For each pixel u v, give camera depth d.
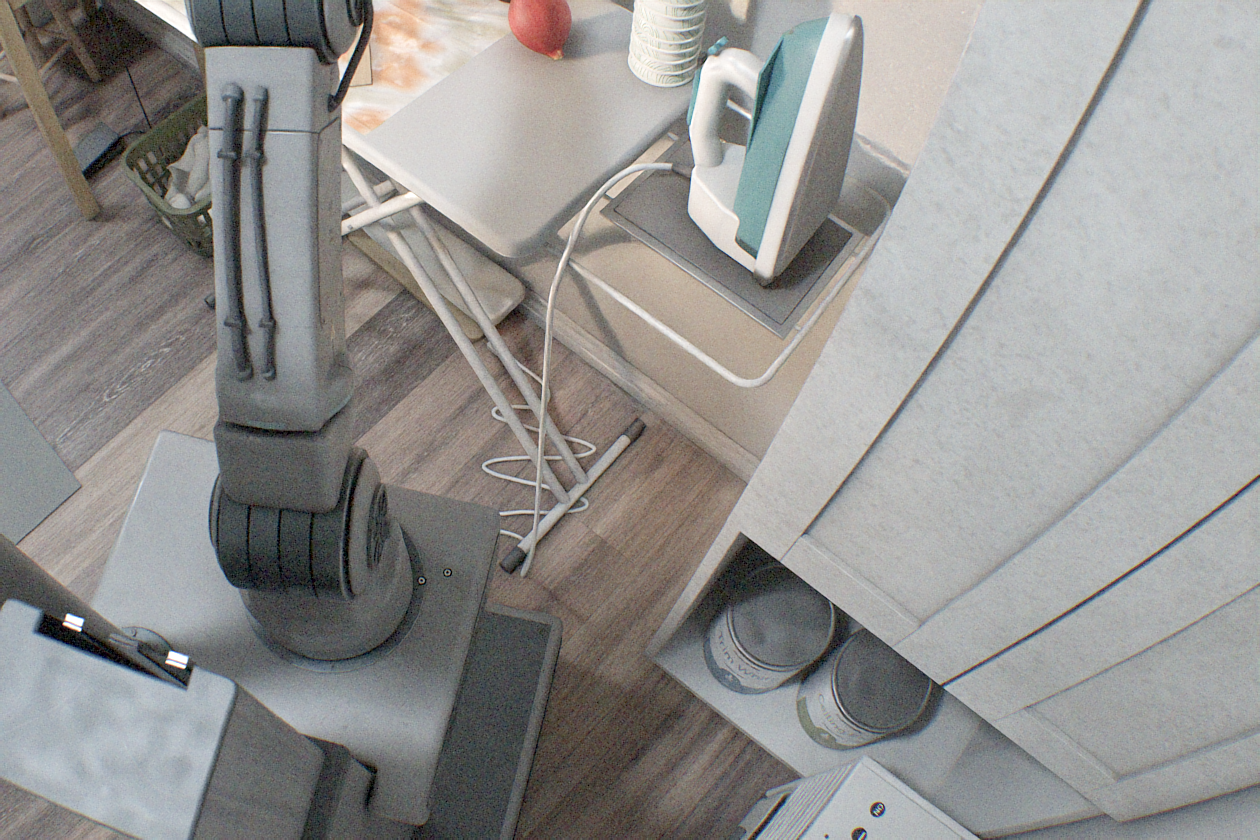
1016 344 0.511
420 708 0.757
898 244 0.530
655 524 1.706
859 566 0.805
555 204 0.936
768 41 1.059
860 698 1.214
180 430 1.832
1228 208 0.340
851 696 1.217
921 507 0.682
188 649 0.786
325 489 0.607
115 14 2.582
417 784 0.720
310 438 0.591
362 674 0.775
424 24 1.095
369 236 2.066
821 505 0.775
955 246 0.496
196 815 0.364
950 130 0.449
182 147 2.102
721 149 0.908
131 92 2.382
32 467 1.781
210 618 0.802
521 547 1.662
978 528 0.642
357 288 2.011
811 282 0.891
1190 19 0.305
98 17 2.581
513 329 1.946
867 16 0.927
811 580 0.871
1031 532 0.596
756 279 0.876
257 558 0.634
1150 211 0.382
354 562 0.638
